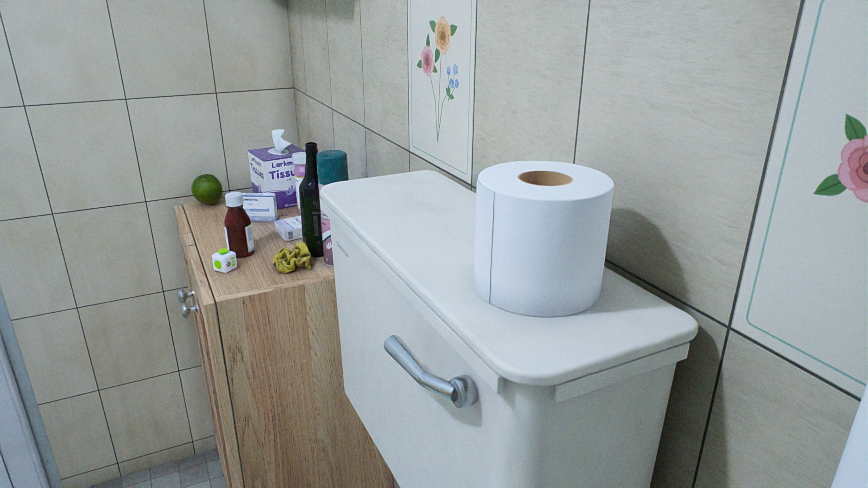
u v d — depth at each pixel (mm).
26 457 1575
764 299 434
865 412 69
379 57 1003
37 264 1435
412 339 589
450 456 556
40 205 1394
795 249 406
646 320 472
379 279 647
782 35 389
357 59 1099
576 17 559
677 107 474
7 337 1470
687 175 476
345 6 1107
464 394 468
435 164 882
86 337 1545
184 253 1457
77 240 1455
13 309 1446
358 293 729
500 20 670
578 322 469
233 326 1052
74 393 1582
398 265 566
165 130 1456
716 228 460
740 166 433
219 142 1521
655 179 507
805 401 419
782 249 414
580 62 565
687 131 469
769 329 434
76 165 1398
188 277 1482
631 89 514
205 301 1026
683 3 452
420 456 633
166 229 1539
